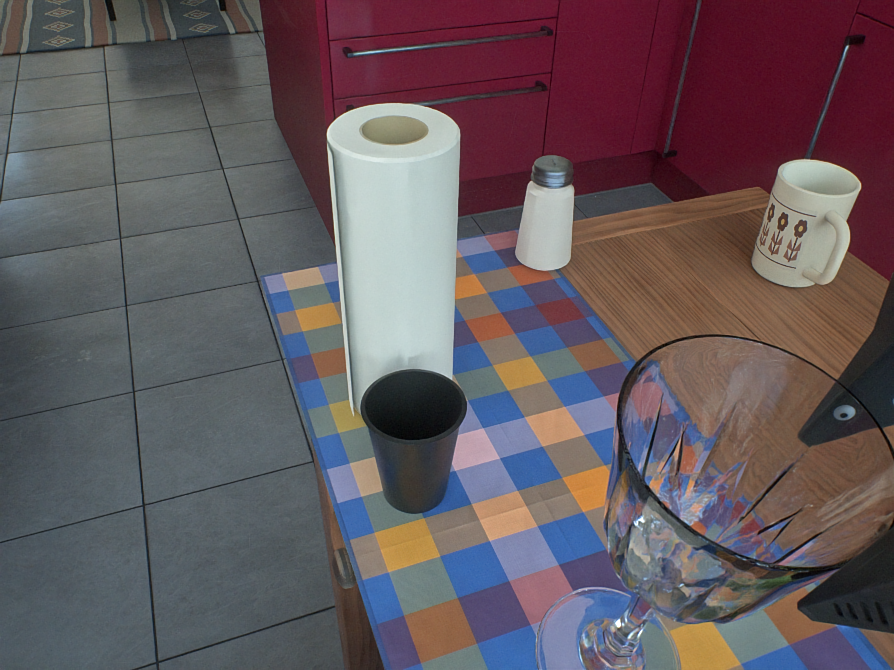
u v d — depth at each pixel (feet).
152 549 4.598
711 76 6.674
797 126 5.877
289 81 7.602
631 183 8.099
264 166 8.338
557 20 6.465
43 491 4.911
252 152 8.584
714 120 6.758
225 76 10.258
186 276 6.744
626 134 7.450
